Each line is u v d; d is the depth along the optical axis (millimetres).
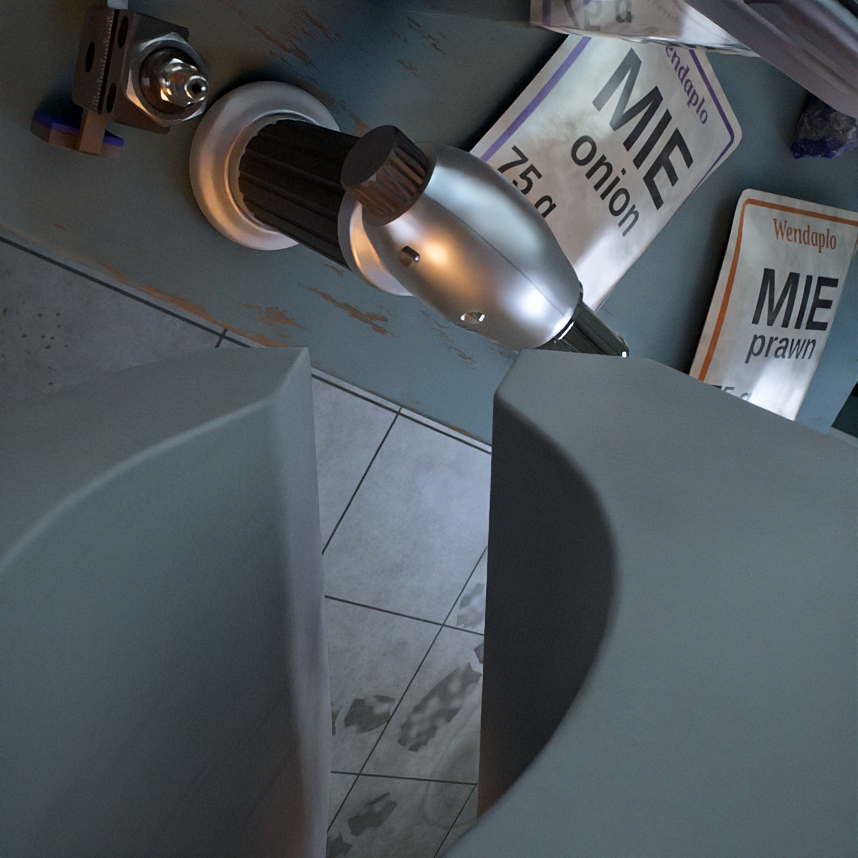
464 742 1691
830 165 498
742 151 457
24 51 275
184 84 199
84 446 61
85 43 251
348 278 363
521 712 76
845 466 60
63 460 59
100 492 56
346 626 1423
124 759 62
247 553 75
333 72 329
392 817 1660
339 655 1438
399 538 1413
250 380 81
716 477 57
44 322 1009
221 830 79
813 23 130
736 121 431
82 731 56
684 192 418
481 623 1592
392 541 1408
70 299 1015
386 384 393
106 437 63
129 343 1069
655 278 458
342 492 1320
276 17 311
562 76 362
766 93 451
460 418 423
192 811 74
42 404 72
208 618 71
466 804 1767
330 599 1384
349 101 336
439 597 1510
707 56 421
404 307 383
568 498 60
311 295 357
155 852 68
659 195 406
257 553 77
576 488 58
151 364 88
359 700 1500
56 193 294
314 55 323
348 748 1529
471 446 1422
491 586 82
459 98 360
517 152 361
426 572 1473
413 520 1415
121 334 1060
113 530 58
